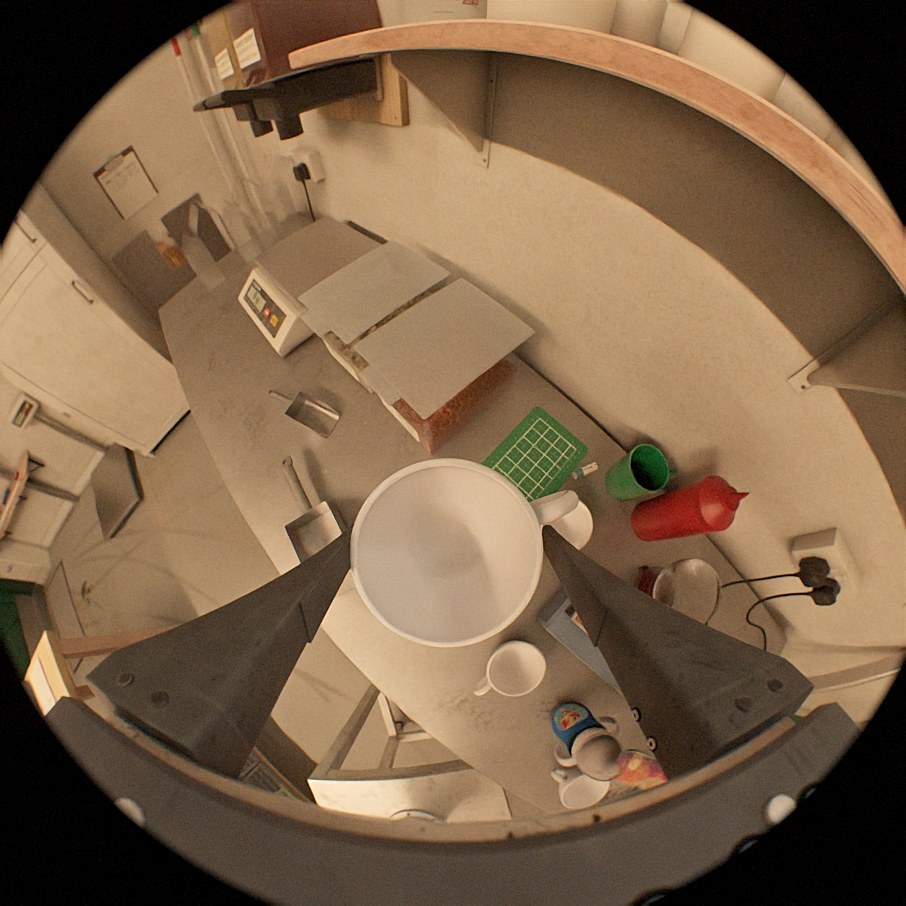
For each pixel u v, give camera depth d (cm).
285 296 56.7
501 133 28.4
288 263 57.0
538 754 35.3
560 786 29.5
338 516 46.7
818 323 16.6
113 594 108.0
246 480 50.8
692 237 23.1
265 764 76.7
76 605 98.2
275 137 59.4
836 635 26.8
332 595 10.2
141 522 126.9
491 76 21.3
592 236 32.8
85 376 77.4
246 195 119.0
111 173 50.0
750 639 40.4
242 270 72.6
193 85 47.1
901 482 12.2
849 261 10.3
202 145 77.2
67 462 109.6
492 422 56.1
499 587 15.1
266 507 49.2
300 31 13.3
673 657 5.2
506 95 23.1
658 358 38.3
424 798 37.5
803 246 13.7
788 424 25.9
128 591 110.8
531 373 60.2
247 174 85.6
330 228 61.8
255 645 5.5
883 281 7.9
